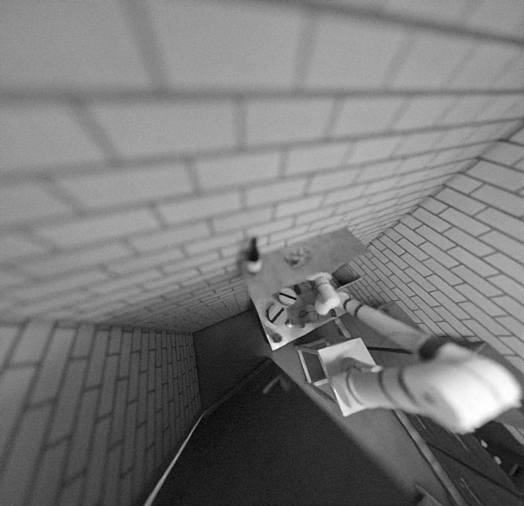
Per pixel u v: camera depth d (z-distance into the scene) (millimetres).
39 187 230
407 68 295
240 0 168
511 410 745
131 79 183
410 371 454
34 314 459
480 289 912
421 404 433
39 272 348
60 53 154
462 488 1074
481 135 622
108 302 561
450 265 1003
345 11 204
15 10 131
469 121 512
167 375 1053
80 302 497
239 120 258
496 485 885
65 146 206
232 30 182
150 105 206
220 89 219
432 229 1032
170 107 214
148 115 213
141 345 899
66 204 261
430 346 514
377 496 228
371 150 442
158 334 1106
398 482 226
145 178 275
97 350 636
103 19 148
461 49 306
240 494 383
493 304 883
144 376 844
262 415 661
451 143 582
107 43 159
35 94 167
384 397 574
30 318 467
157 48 173
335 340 1480
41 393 439
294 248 769
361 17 215
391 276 1390
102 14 146
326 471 303
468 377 398
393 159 520
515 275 786
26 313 442
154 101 204
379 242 1399
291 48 213
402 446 1298
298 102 270
